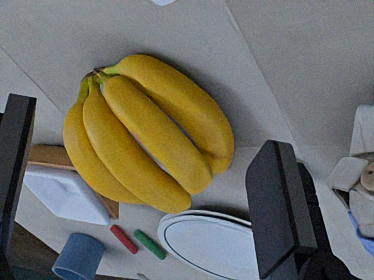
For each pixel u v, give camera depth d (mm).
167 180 457
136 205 685
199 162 431
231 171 534
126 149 415
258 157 155
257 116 444
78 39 436
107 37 422
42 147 611
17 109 124
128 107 401
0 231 110
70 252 824
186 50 404
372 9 321
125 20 398
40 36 450
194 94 413
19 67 500
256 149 486
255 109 437
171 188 460
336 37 347
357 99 389
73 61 464
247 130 465
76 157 435
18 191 121
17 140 118
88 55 450
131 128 405
